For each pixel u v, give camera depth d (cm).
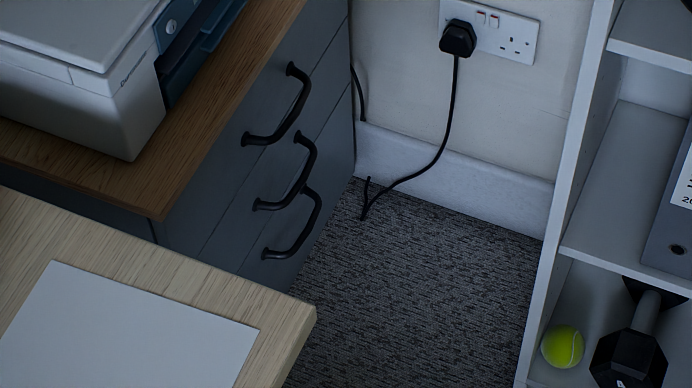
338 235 189.3
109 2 115.7
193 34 127.2
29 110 123.9
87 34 113.1
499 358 174.6
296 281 184.2
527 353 157.9
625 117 147.2
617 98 147.9
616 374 155.7
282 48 139.3
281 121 148.1
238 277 98.5
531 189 177.1
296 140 154.9
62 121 122.6
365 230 189.7
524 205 181.3
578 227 137.2
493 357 174.7
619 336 157.4
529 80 159.9
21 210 103.6
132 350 94.4
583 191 140.4
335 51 159.2
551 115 163.7
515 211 183.7
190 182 126.2
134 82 117.6
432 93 171.6
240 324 95.5
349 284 183.5
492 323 178.3
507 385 171.8
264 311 96.3
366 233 189.3
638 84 145.7
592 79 109.3
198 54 129.0
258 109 138.5
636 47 105.2
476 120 172.1
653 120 146.8
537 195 177.7
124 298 97.5
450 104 167.6
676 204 122.2
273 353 93.9
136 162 124.2
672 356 165.1
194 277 98.6
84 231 101.9
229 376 92.7
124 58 113.9
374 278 184.0
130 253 100.3
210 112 128.1
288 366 94.6
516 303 180.3
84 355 94.3
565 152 119.7
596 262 135.3
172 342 94.7
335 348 176.6
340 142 176.5
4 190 105.0
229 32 135.5
